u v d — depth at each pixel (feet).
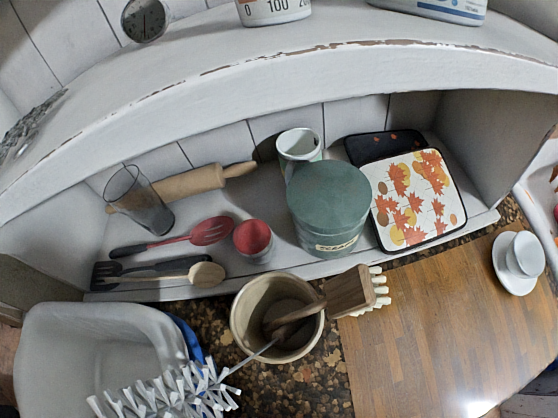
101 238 1.617
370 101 1.316
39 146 0.241
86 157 0.215
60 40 0.654
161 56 0.279
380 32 0.170
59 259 1.134
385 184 1.160
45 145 0.225
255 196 1.512
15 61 0.592
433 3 0.184
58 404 0.648
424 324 0.993
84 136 0.193
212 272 1.241
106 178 1.541
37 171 0.207
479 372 0.715
